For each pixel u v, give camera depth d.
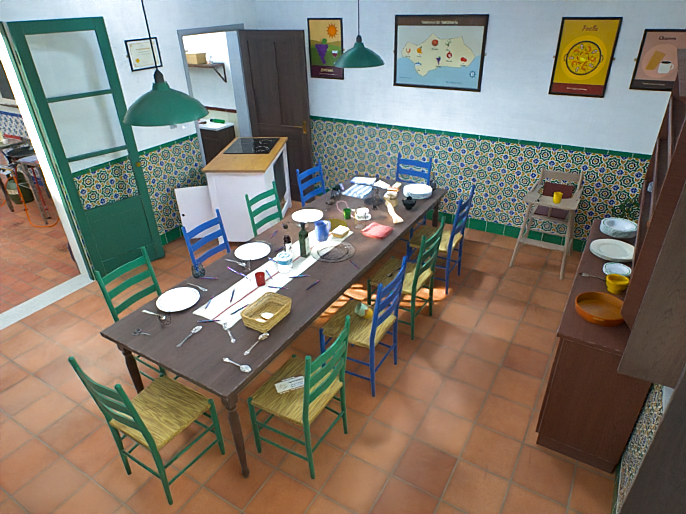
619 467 2.548
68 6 3.795
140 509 2.524
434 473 2.659
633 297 2.121
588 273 2.861
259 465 2.738
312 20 5.215
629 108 4.037
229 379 2.316
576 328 2.409
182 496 2.583
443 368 3.391
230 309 2.831
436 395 3.168
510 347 3.566
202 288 3.039
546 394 2.613
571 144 4.404
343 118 5.583
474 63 4.525
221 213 4.934
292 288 3.013
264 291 2.991
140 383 2.901
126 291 4.408
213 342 2.567
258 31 5.274
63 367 3.520
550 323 3.804
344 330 2.430
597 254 3.008
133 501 2.566
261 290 3.002
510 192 4.909
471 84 4.628
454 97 4.781
